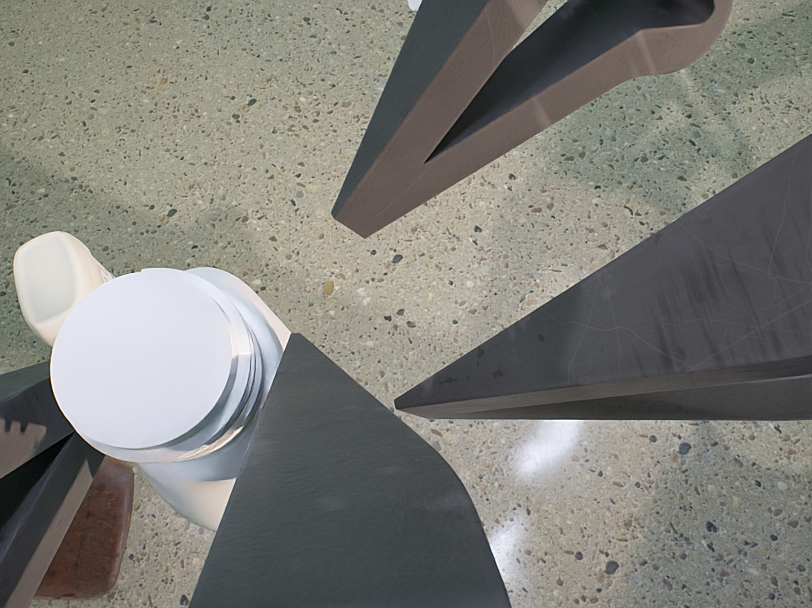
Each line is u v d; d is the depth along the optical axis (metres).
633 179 0.549
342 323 0.520
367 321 0.519
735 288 0.063
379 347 0.508
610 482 0.448
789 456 0.443
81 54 0.686
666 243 0.069
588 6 0.116
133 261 0.567
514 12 0.097
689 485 0.441
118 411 0.078
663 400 0.089
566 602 0.419
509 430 0.470
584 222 0.536
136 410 0.078
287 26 0.671
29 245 0.406
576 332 0.076
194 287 0.082
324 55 0.648
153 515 0.471
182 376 0.079
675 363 0.067
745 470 0.442
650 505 0.439
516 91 0.114
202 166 0.604
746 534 0.425
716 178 0.541
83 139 0.634
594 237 0.529
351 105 0.616
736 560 0.419
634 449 0.455
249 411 0.091
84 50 0.688
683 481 0.443
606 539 0.433
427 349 0.503
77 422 0.077
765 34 0.601
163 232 0.577
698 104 0.575
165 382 0.079
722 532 0.427
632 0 0.116
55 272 0.396
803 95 0.567
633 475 0.448
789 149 0.061
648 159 0.556
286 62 0.649
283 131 0.612
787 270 0.060
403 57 0.106
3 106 0.665
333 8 0.675
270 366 0.103
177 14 0.696
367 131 0.111
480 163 0.121
